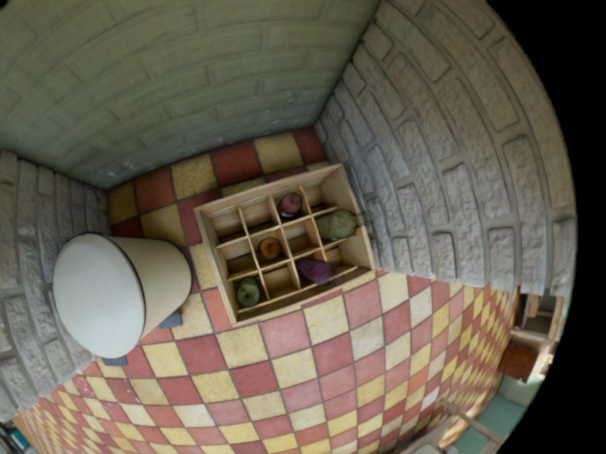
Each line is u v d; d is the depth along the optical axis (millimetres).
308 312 651
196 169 683
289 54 323
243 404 630
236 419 621
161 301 396
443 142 210
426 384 613
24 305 227
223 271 540
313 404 624
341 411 617
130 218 677
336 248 653
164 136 513
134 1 122
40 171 335
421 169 285
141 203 677
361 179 509
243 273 579
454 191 217
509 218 112
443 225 268
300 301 468
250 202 599
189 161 685
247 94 442
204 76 343
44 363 215
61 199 419
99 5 97
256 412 624
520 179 75
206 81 360
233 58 314
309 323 649
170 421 619
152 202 677
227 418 621
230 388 633
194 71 320
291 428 615
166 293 425
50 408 595
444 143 209
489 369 575
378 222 487
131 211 676
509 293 624
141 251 396
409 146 297
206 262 663
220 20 212
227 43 269
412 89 223
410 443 567
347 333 644
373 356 635
